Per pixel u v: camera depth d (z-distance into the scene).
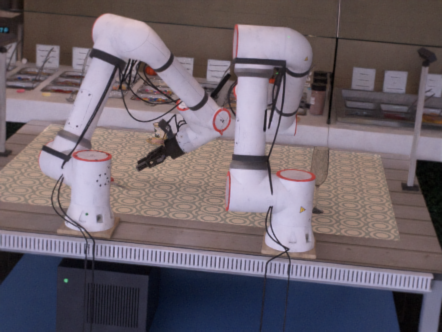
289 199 2.914
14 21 6.099
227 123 3.287
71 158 3.006
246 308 3.931
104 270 3.536
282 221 2.943
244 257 2.914
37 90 4.471
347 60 5.994
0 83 3.637
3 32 6.149
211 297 4.007
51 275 4.099
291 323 3.830
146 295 3.542
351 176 3.782
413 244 3.118
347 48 5.975
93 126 3.091
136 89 4.643
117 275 3.530
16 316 3.711
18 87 4.610
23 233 2.967
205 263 2.923
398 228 3.252
